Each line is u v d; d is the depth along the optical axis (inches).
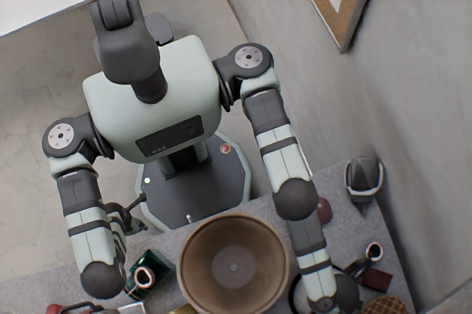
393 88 35.61
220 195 74.14
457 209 28.81
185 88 35.02
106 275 30.78
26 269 84.32
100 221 32.97
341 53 43.02
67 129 36.48
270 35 71.41
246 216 42.26
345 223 44.50
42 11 71.22
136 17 24.75
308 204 29.75
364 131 45.69
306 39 54.81
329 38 46.97
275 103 33.65
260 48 36.36
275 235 41.18
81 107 96.01
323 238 29.89
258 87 34.57
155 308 44.84
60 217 87.46
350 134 50.46
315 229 29.89
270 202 47.12
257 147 85.84
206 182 75.44
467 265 27.97
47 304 46.84
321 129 61.73
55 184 90.36
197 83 34.99
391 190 42.35
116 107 35.40
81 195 33.94
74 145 35.73
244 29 89.05
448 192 29.93
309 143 70.78
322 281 29.56
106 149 35.89
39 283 47.98
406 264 42.10
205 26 98.15
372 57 37.89
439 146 29.99
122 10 24.47
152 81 32.11
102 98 35.92
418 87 31.02
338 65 47.18
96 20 24.81
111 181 88.55
